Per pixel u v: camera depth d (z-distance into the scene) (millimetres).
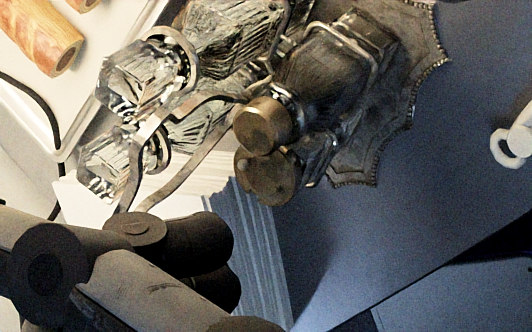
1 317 765
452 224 481
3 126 801
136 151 360
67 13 629
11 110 743
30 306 216
